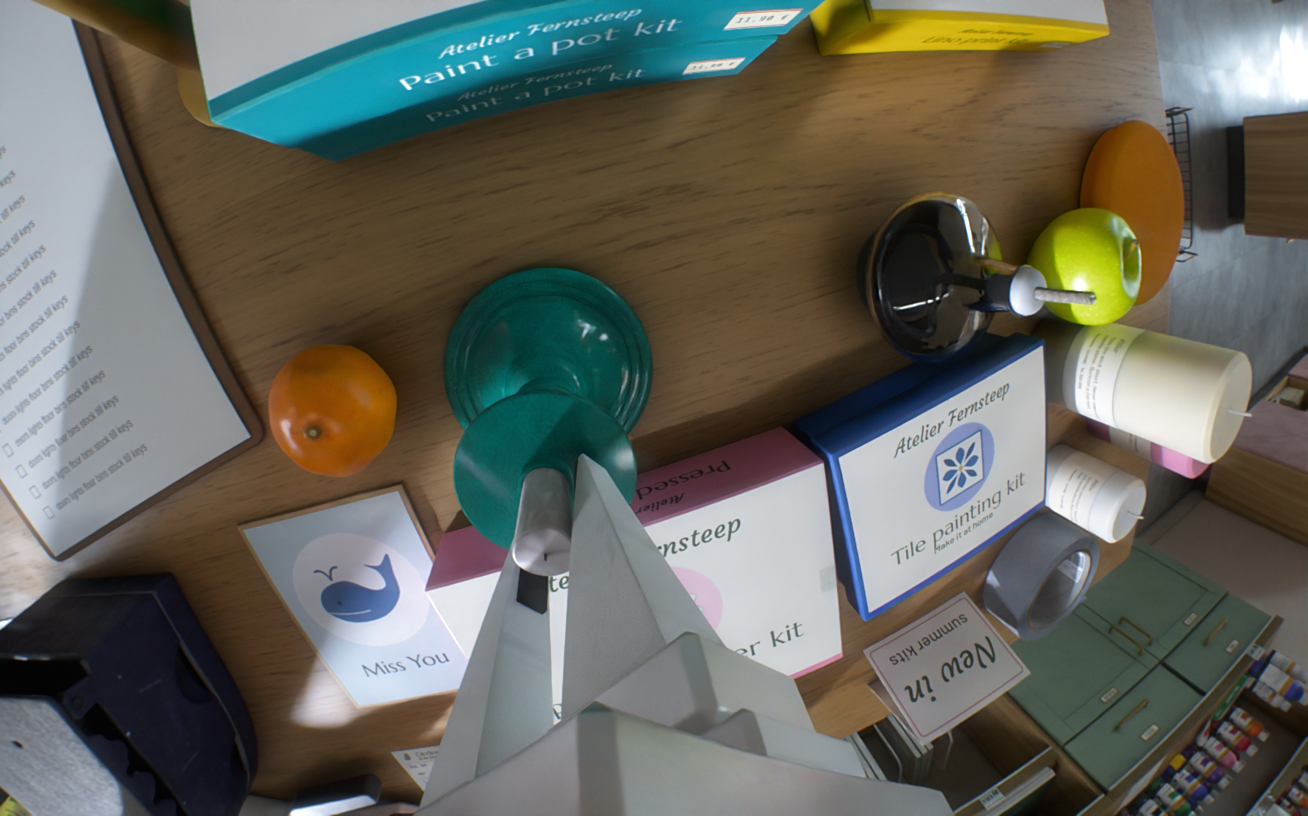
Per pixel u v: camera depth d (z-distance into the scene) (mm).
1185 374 199
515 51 135
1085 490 300
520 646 88
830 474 237
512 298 218
